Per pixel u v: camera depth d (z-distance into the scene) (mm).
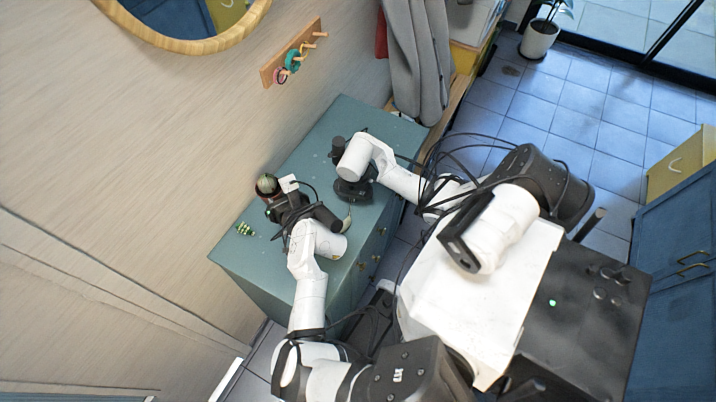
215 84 748
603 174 2351
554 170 585
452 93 2052
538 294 467
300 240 724
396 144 1237
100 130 563
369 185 1037
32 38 434
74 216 586
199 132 766
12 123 453
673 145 2510
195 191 839
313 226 733
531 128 2552
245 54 793
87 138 549
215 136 819
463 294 477
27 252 529
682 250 1604
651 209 1982
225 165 902
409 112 1274
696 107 2727
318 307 690
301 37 942
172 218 806
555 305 457
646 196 2268
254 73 850
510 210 420
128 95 580
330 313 1098
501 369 433
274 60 878
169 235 822
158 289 871
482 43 2053
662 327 1510
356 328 1597
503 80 2820
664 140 2532
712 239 1466
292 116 1110
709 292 1361
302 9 915
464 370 457
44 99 474
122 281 732
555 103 2699
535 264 493
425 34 1071
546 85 2805
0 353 602
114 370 898
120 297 748
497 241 411
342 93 1396
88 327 757
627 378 403
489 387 482
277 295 944
